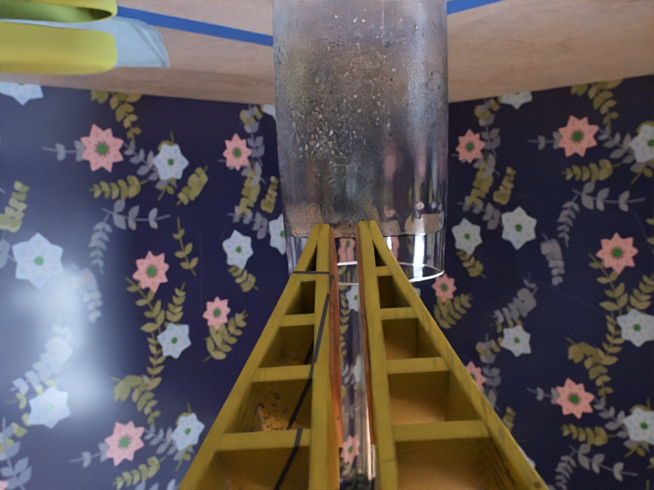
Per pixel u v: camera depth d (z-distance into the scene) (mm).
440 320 866
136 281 659
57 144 591
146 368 674
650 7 382
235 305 757
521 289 773
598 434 723
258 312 784
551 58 537
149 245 668
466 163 809
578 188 708
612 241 688
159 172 672
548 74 621
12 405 575
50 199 590
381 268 136
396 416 117
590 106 689
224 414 104
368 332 118
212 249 728
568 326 734
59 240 598
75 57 286
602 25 424
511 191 768
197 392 724
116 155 635
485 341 817
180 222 694
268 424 118
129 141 644
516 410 796
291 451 98
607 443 716
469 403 102
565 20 407
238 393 108
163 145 673
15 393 577
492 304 804
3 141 557
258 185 772
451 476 103
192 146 700
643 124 652
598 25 424
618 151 673
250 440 99
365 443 942
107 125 626
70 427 616
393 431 98
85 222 616
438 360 110
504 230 780
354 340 921
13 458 579
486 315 812
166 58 463
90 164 616
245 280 766
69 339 611
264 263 786
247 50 462
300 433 99
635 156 661
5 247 563
